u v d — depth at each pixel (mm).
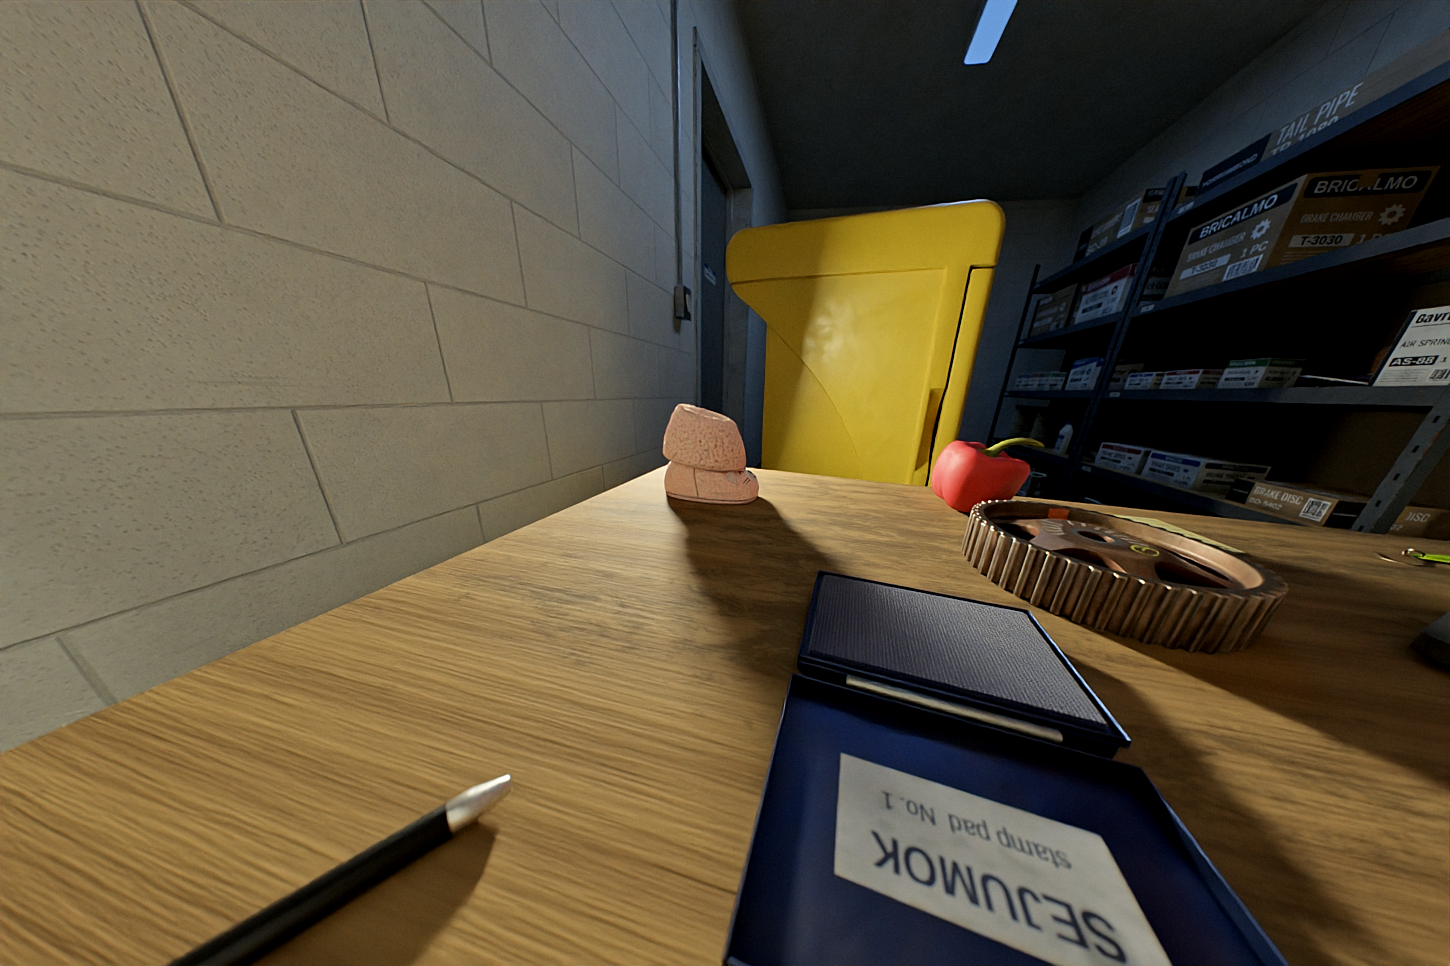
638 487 374
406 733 108
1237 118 1839
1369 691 149
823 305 921
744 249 933
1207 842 93
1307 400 1090
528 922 72
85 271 316
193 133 358
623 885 79
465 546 689
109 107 317
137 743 101
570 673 134
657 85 1124
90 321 320
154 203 343
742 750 109
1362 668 163
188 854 79
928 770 106
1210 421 1772
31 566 309
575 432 950
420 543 610
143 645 366
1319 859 91
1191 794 104
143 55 329
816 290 916
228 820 86
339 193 464
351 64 461
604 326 1014
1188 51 1773
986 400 3711
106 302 326
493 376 704
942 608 169
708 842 87
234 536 414
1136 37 1722
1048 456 2326
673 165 1278
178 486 374
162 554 370
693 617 170
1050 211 3140
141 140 333
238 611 424
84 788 90
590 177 893
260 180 402
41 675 318
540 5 706
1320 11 1547
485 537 729
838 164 2811
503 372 724
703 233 1979
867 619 157
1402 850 94
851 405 969
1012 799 99
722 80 1607
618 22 923
